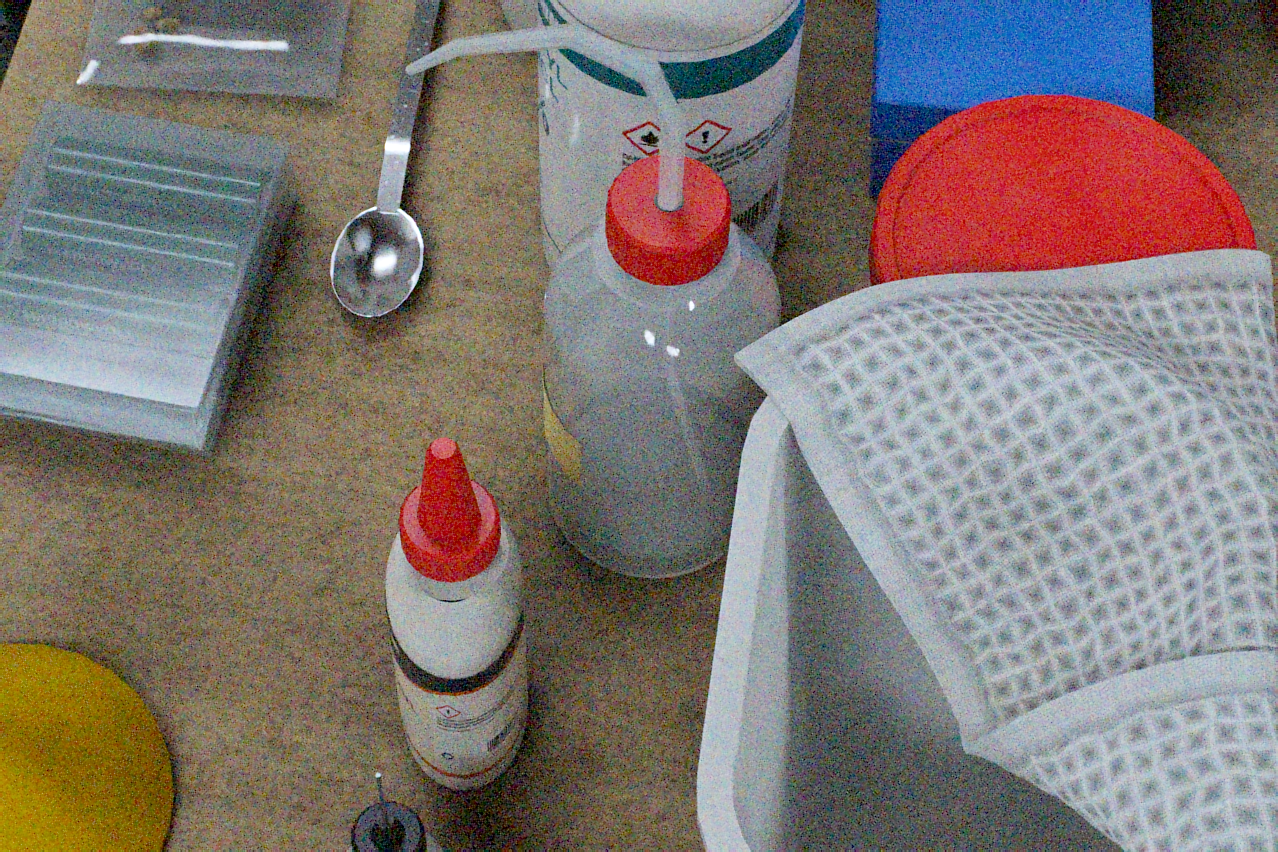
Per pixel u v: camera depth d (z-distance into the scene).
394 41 0.786
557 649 0.677
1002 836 0.647
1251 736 0.528
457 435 0.711
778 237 0.749
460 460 0.552
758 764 0.564
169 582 0.685
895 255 0.643
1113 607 0.580
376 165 0.761
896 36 0.726
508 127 0.769
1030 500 0.585
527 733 0.664
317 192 0.755
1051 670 0.588
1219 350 0.626
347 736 0.662
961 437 0.581
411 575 0.586
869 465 0.583
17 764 0.612
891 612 0.651
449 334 0.729
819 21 0.794
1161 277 0.634
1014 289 0.616
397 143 0.751
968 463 0.583
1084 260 0.644
